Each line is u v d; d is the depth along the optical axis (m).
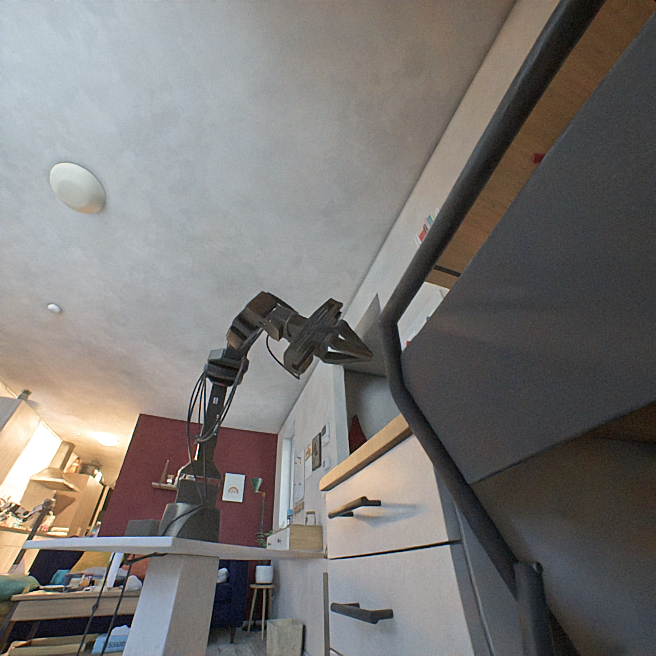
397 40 1.236
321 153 1.639
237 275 2.298
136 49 1.229
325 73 1.334
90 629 2.069
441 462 0.287
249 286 2.385
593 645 0.240
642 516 0.360
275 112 1.465
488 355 0.233
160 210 1.856
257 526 3.684
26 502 4.298
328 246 2.126
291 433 4.061
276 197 1.838
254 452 4.322
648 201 0.134
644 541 0.334
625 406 0.156
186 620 0.466
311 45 1.247
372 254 2.183
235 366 0.730
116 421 4.337
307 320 0.473
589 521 0.327
